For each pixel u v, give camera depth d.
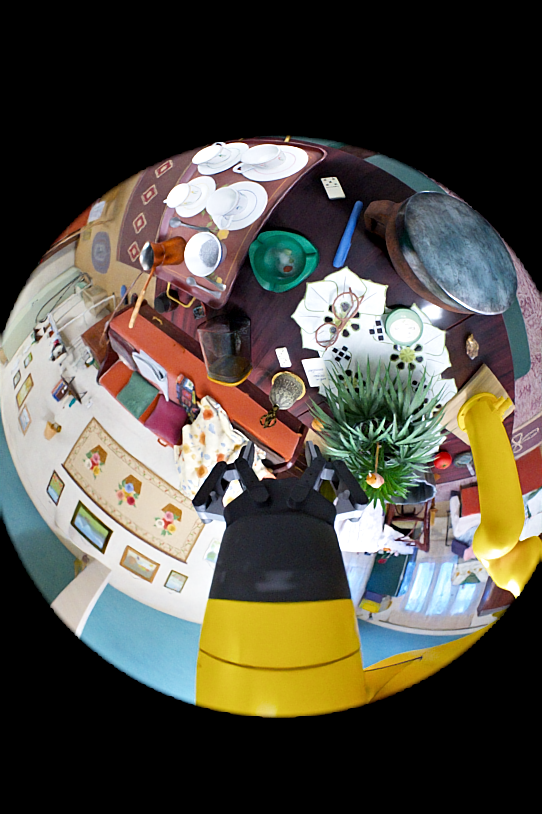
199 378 1.039
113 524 0.844
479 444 0.167
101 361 0.951
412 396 0.295
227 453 0.990
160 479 1.234
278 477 1.434
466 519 0.879
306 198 0.085
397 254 0.068
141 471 1.153
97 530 0.711
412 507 2.053
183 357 1.016
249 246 0.171
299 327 0.295
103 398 1.083
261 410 1.233
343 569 0.059
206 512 0.109
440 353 0.198
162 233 0.141
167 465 1.318
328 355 0.319
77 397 0.847
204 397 1.004
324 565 0.054
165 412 1.205
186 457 0.870
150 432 1.310
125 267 0.635
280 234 0.139
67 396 0.743
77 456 0.792
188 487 0.863
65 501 0.571
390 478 0.238
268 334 0.333
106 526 0.784
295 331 0.305
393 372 0.280
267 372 0.425
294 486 0.117
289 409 0.509
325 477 0.158
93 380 1.029
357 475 0.320
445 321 0.154
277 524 0.070
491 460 0.128
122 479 1.033
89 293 0.685
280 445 1.219
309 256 0.161
